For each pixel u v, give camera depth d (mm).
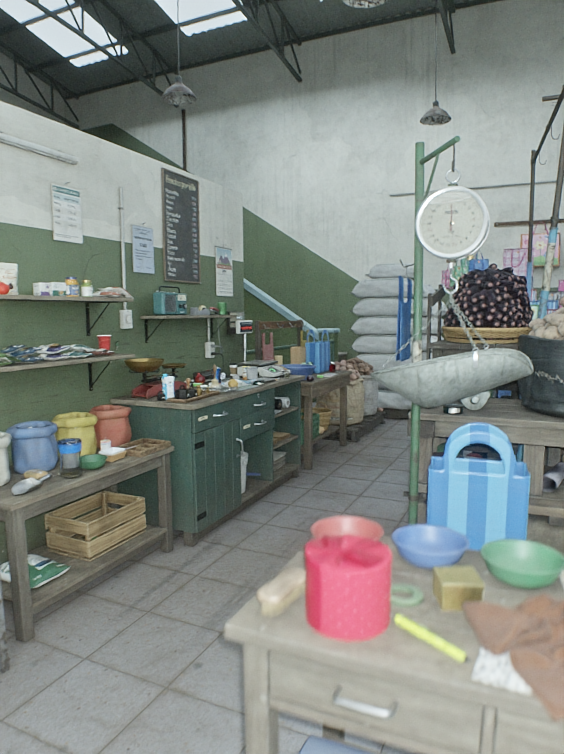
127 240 3428
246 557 3092
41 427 2715
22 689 1959
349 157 10643
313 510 3837
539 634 885
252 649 998
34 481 2375
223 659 2156
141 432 3293
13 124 2629
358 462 5078
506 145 9437
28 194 2737
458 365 1814
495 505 1715
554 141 9111
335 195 10849
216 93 11704
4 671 2054
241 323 4437
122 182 3358
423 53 9835
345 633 933
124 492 3405
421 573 1177
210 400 3248
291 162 11161
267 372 4291
